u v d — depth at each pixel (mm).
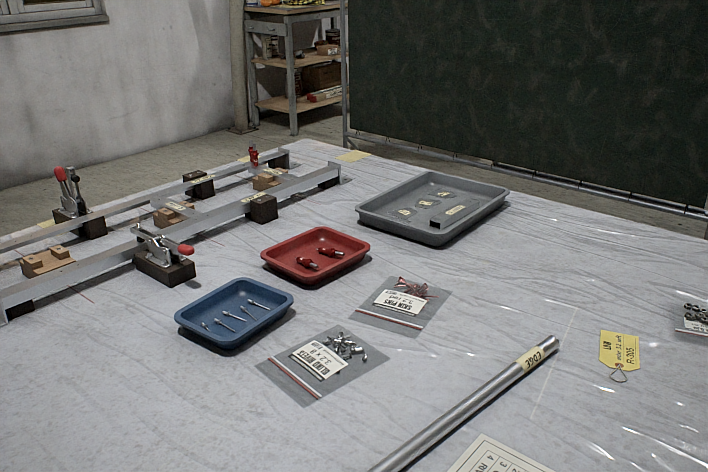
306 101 4246
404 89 2969
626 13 2210
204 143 3949
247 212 1009
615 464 543
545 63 2463
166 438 580
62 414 612
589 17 2295
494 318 750
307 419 599
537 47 2465
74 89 3398
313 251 910
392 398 624
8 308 763
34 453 566
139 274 865
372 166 1255
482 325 737
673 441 566
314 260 885
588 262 874
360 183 1169
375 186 1154
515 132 2656
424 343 707
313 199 1102
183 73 3879
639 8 2181
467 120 2794
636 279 829
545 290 807
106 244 952
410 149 3050
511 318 750
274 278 848
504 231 970
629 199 2418
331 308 777
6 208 3034
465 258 891
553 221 1000
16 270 882
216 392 637
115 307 788
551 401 616
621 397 620
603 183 2474
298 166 1262
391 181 1176
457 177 1110
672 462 544
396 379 650
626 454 553
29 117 3263
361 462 549
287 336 724
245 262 891
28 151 3306
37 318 769
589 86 2381
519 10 2473
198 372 667
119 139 3678
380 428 586
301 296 804
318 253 904
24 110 3235
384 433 580
